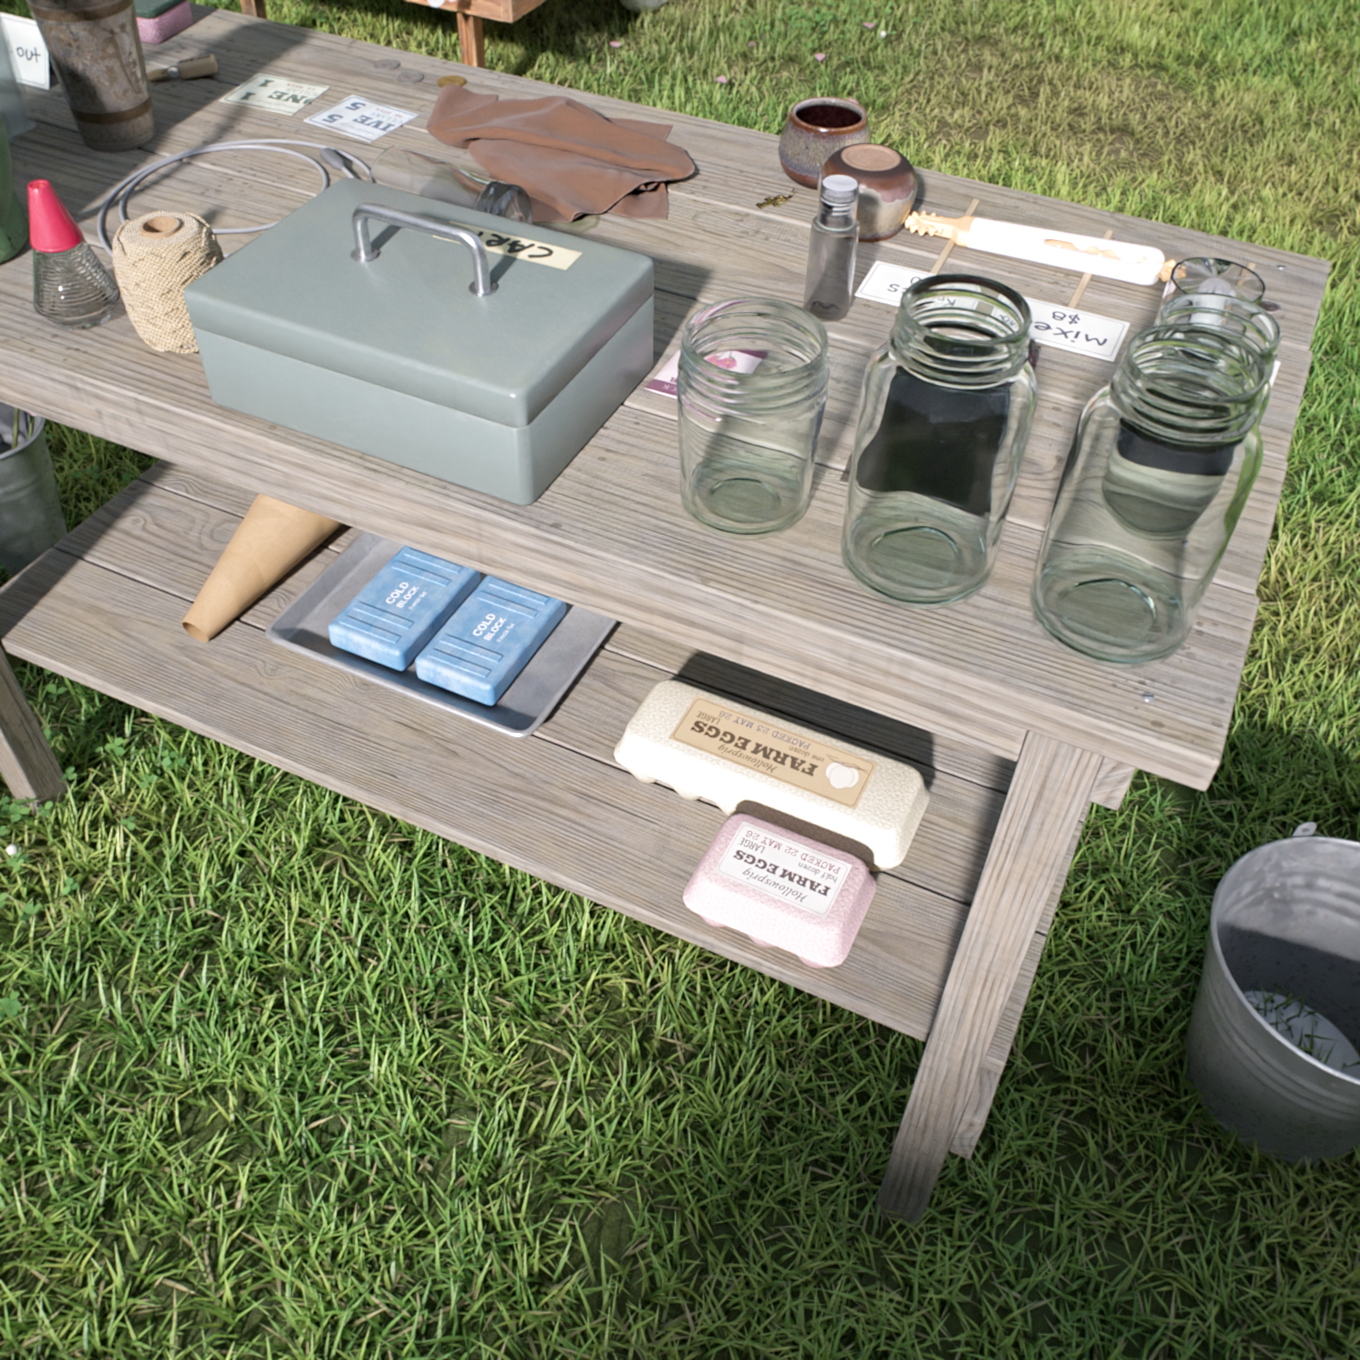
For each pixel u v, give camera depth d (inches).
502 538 32.42
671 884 48.00
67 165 44.19
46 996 55.18
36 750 59.90
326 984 56.83
